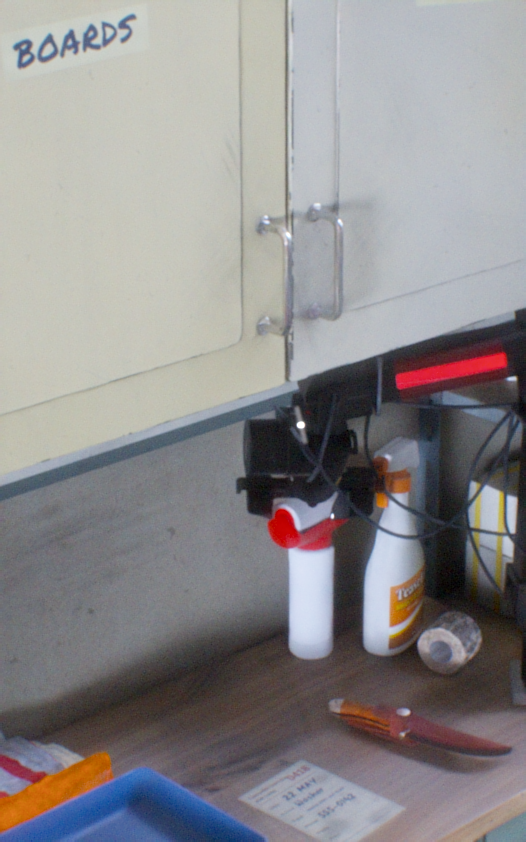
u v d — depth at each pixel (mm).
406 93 1815
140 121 1604
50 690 2136
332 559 2253
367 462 2394
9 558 2040
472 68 1868
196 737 2124
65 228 1583
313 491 2093
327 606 2269
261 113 1699
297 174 1751
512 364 2024
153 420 1717
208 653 2296
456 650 2235
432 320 1940
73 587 2115
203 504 2217
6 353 1579
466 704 2189
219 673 2261
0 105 1503
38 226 1563
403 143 1832
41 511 2052
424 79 1826
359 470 2159
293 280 1787
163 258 1666
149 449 2134
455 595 2558
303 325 1813
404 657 2296
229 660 2291
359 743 2110
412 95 1821
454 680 2242
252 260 1743
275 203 1742
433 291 1928
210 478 2213
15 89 1508
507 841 2043
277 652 2309
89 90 1558
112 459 2101
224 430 2206
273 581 2339
